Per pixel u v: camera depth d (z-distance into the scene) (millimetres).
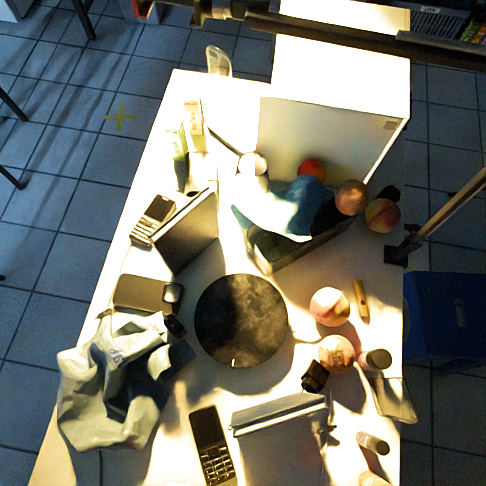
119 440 588
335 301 675
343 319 686
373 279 780
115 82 1943
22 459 1265
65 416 647
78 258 1556
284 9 753
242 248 799
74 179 1706
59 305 1476
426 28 1872
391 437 663
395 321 746
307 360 712
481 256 1609
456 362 1303
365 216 805
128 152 1772
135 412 626
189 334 725
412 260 1593
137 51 2036
